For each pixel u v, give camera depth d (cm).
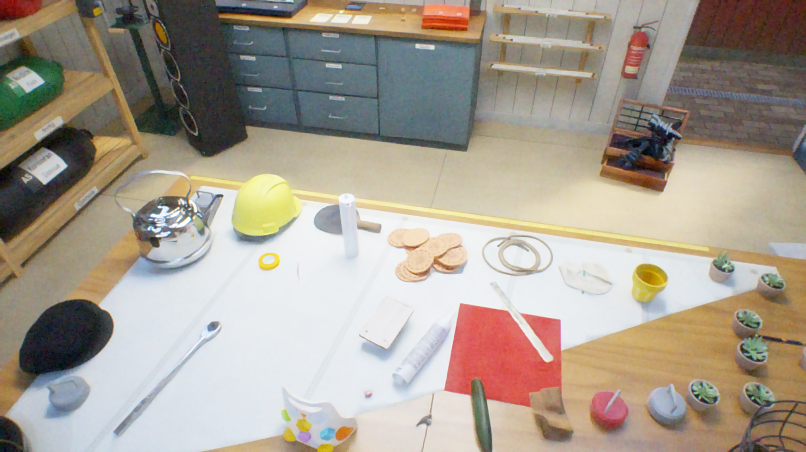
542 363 140.7
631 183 336.2
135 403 131.2
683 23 320.1
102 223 305.4
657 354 143.1
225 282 163.1
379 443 123.8
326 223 183.3
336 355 142.6
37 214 286.0
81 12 284.3
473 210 315.5
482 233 181.1
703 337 147.5
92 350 140.2
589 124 380.3
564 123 384.2
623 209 316.8
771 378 137.2
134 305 155.8
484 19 328.6
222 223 184.7
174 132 381.8
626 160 338.1
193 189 200.0
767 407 125.3
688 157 361.0
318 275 165.6
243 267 168.1
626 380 136.9
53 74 287.7
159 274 165.6
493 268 167.4
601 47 333.0
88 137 323.0
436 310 154.8
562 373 138.5
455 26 311.1
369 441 124.1
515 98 380.0
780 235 299.1
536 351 143.7
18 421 127.1
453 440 124.4
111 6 381.2
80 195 306.5
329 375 137.8
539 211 315.0
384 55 326.5
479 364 140.5
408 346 145.0
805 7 444.9
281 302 157.0
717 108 416.1
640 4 319.6
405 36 313.2
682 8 315.8
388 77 336.2
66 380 127.6
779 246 219.8
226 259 170.9
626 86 356.1
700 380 131.1
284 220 178.5
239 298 158.1
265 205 171.7
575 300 157.9
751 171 348.4
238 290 160.6
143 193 327.5
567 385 135.8
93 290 160.3
